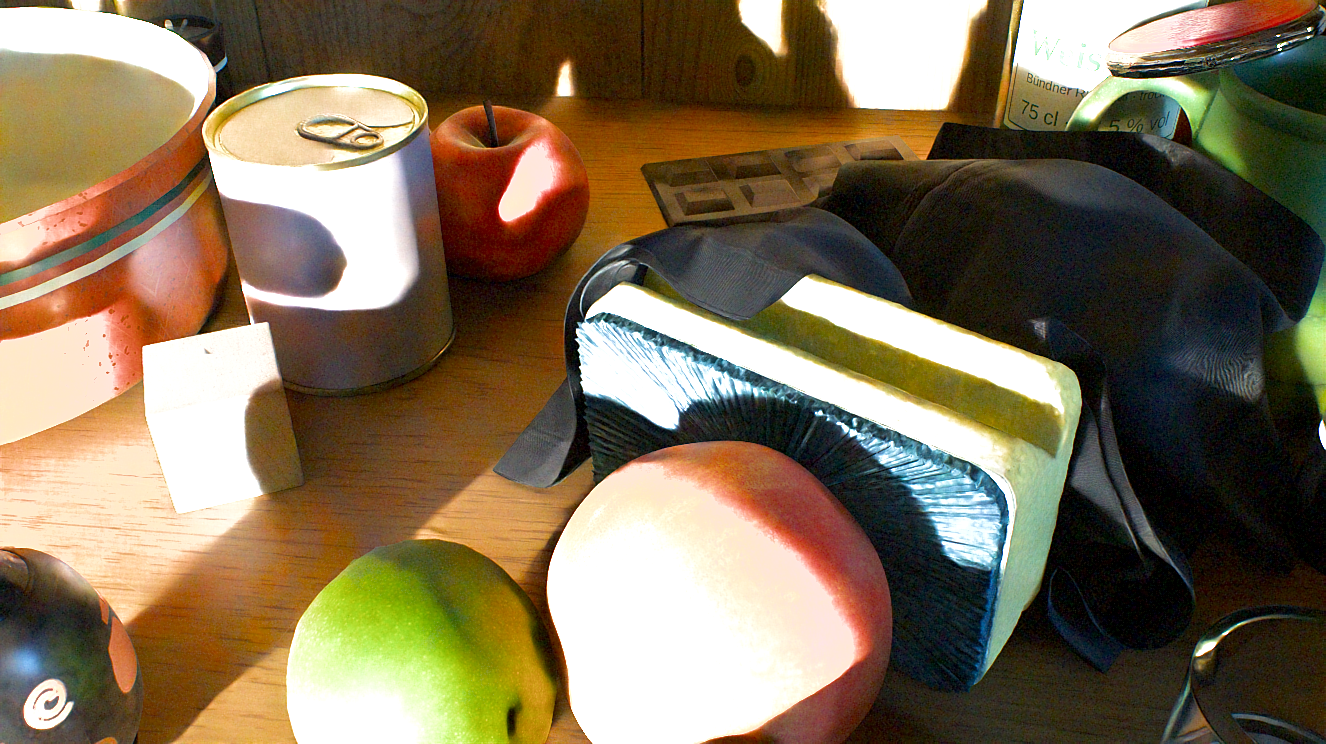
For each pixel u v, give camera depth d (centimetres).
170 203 41.8
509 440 42.0
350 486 40.1
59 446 41.9
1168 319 34.9
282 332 42.8
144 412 43.4
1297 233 37.9
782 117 62.9
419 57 64.9
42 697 27.4
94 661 28.5
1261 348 35.8
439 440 42.0
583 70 64.3
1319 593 36.0
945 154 50.6
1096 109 44.0
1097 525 32.8
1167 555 31.0
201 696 33.2
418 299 43.5
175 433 37.3
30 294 38.2
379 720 26.5
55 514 39.1
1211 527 36.0
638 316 33.3
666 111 63.6
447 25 63.7
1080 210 38.2
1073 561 35.6
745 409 31.5
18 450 41.7
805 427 30.7
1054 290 36.8
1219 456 37.2
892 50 61.8
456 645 27.2
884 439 29.1
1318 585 36.2
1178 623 33.2
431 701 26.6
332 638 27.5
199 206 44.0
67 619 28.0
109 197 38.9
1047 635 34.8
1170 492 39.2
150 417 36.8
